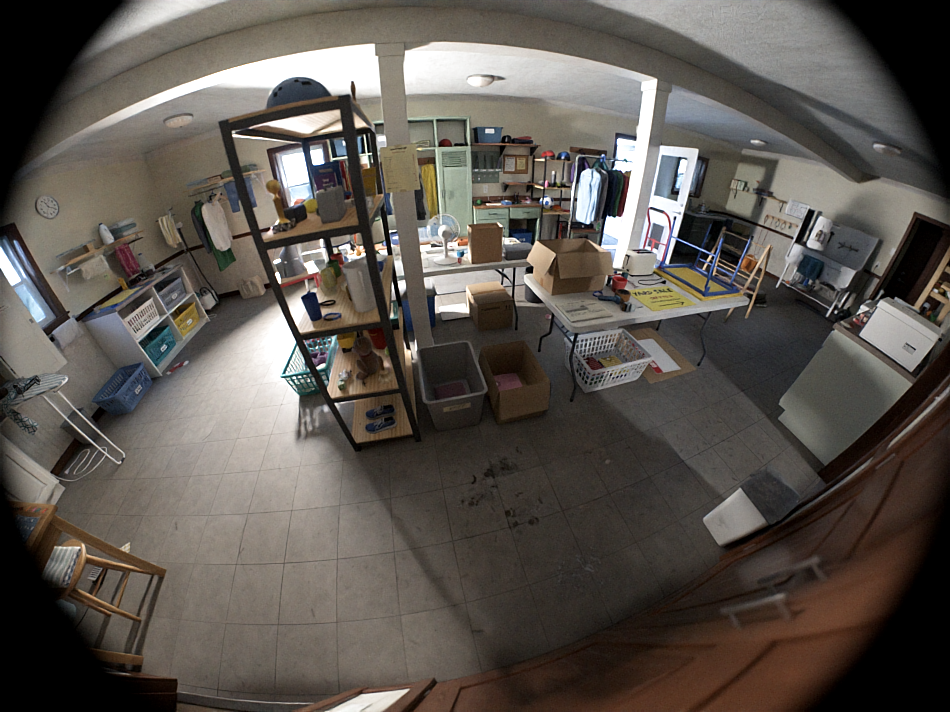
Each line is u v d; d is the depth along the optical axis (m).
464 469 1.587
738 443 1.575
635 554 1.133
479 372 1.761
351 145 0.751
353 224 0.909
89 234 1.594
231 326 2.975
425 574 1.114
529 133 3.506
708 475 1.424
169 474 1.365
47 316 1.223
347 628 0.889
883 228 2.174
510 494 1.455
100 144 1.250
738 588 0.499
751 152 3.990
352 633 0.875
